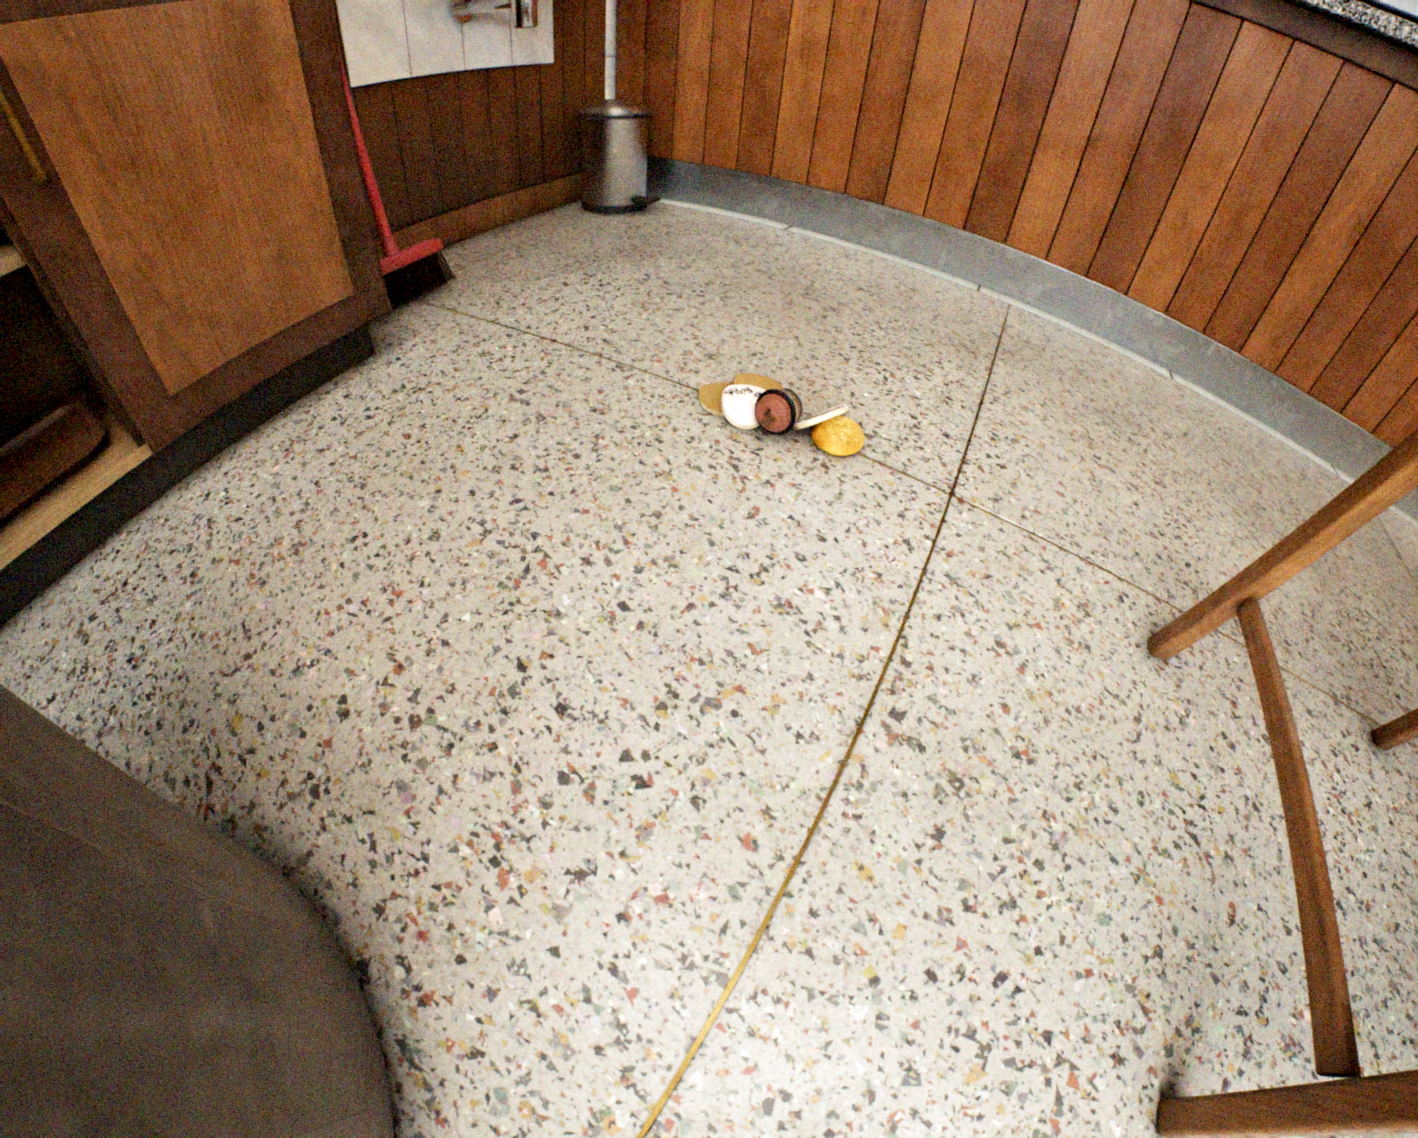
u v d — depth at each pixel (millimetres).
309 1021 211
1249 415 1144
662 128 1509
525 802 431
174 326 502
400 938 343
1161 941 363
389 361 870
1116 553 694
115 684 428
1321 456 1068
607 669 522
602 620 558
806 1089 302
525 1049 306
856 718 508
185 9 326
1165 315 1146
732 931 378
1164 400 1080
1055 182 1100
